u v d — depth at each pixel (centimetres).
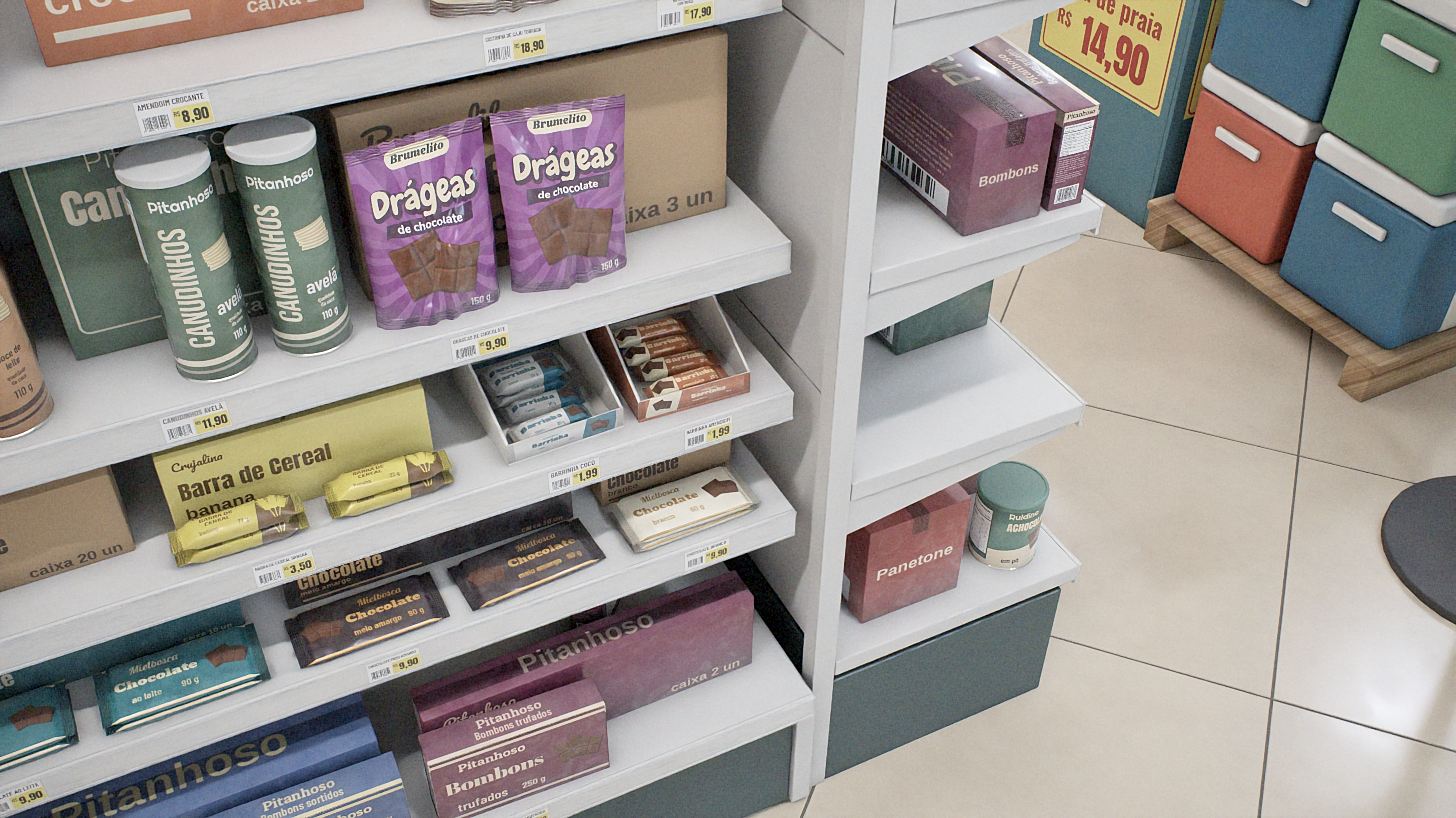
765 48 148.9
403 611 152.9
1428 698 212.9
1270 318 288.8
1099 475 251.1
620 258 142.0
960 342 185.2
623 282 141.1
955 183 148.2
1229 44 277.1
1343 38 253.9
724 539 164.0
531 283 138.6
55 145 110.7
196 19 118.4
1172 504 245.5
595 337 161.4
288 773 154.6
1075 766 202.7
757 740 184.2
